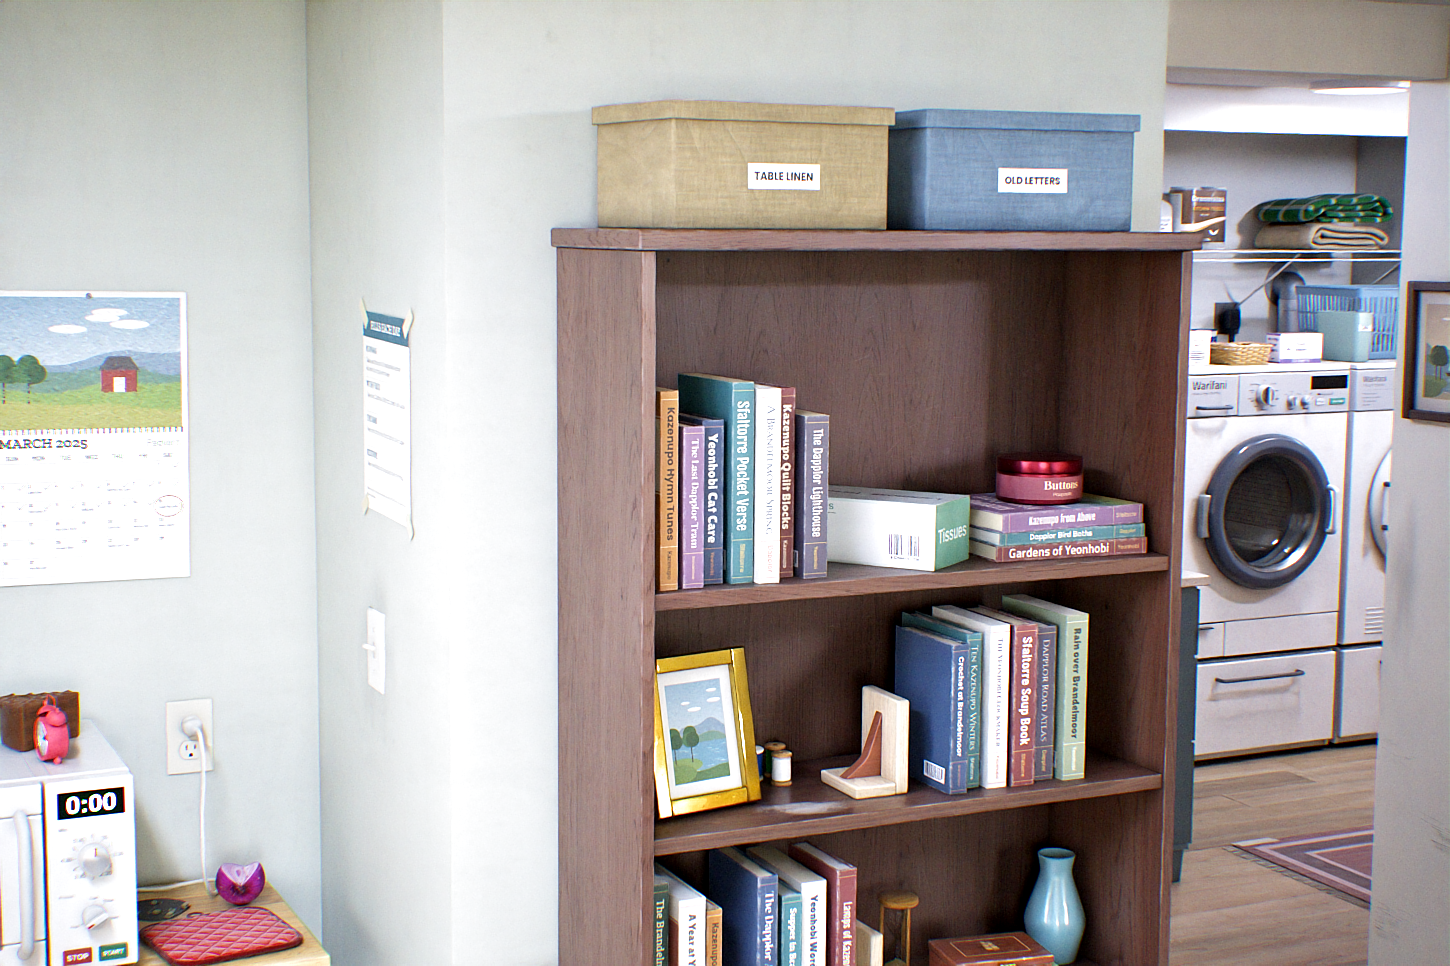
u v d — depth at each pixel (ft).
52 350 10.044
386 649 9.666
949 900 9.980
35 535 10.110
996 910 10.106
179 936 9.644
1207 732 23.100
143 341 10.223
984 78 9.630
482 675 8.898
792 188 8.311
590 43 8.777
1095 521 9.175
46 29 9.882
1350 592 23.762
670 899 8.508
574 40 8.745
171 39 10.132
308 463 10.667
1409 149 14.060
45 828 9.048
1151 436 9.297
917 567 8.780
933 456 9.650
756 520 8.409
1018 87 9.716
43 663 10.214
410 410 9.152
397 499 9.370
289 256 10.501
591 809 8.693
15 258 9.939
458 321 8.667
